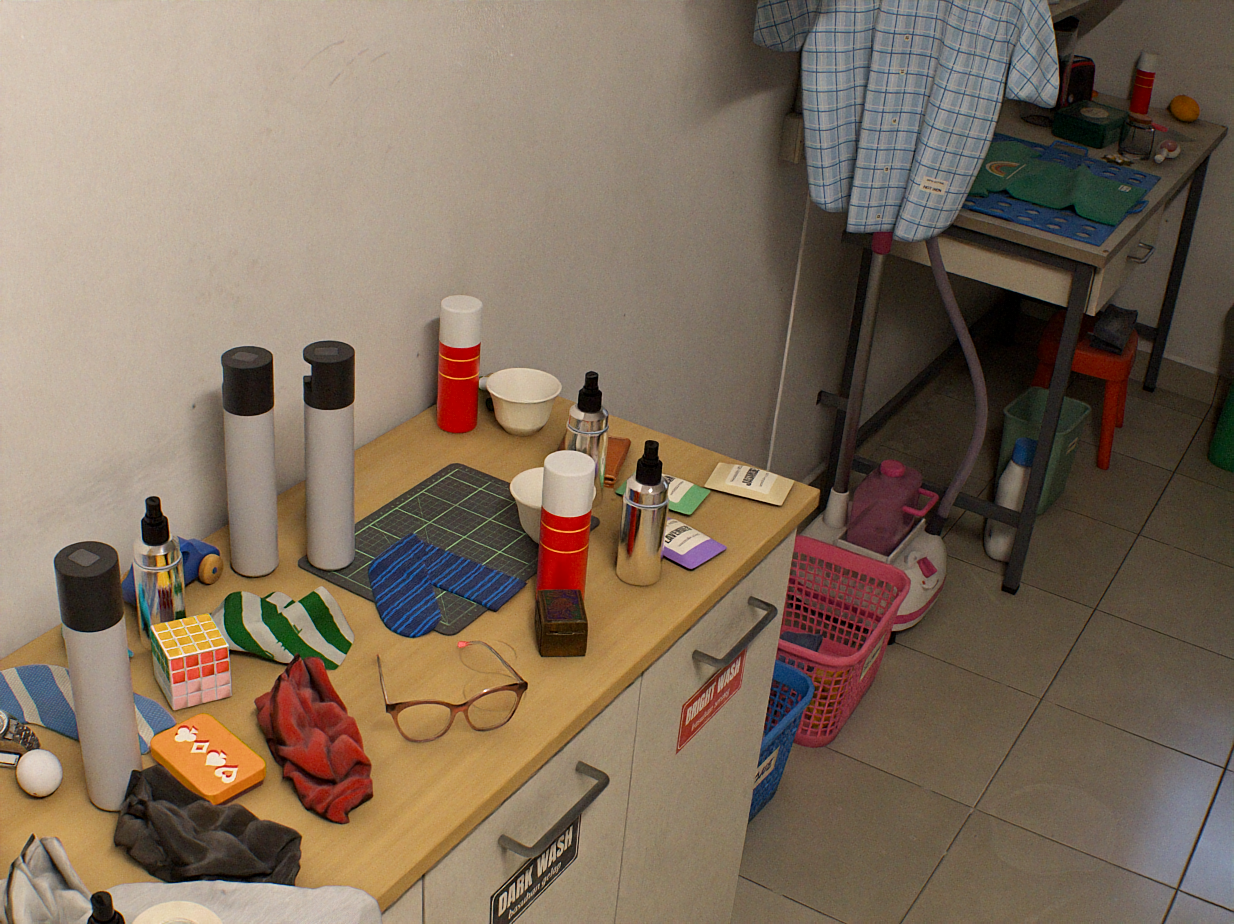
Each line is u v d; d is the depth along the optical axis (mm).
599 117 2197
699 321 2726
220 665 1430
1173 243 4240
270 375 1537
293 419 1801
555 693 1512
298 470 1841
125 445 1559
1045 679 3075
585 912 1727
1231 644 3238
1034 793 2752
